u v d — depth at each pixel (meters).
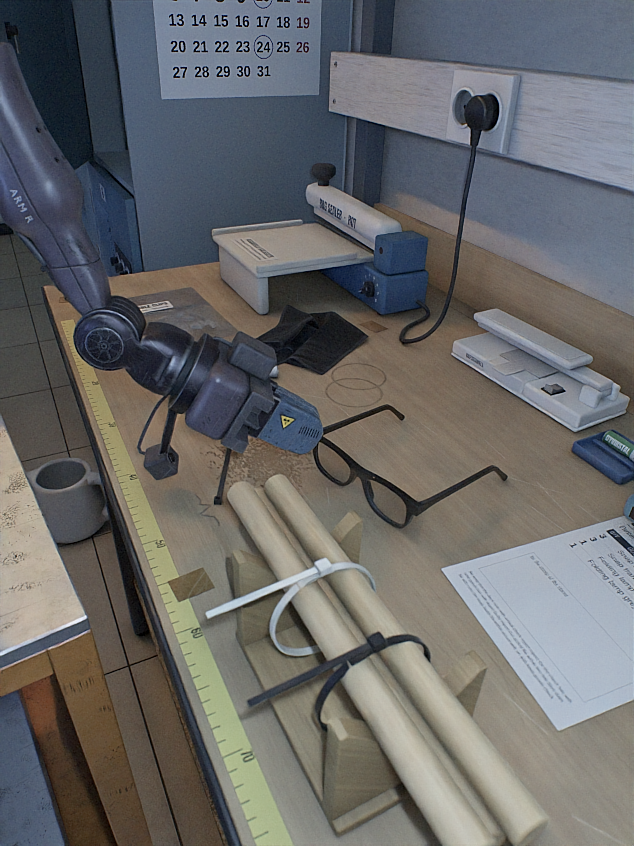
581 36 0.720
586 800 0.350
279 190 1.209
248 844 0.328
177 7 0.973
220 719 0.388
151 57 0.994
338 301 0.973
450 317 0.931
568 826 0.338
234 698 0.401
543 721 0.391
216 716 0.390
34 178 0.409
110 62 1.317
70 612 0.477
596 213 0.761
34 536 0.546
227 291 0.999
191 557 0.505
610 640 0.444
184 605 0.463
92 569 1.628
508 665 0.426
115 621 1.492
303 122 1.161
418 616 0.460
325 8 1.075
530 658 0.430
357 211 0.954
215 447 0.636
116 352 0.465
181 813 1.127
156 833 1.097
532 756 0.372
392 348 0.838
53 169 0.413
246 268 0.904
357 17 1.112
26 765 0.881
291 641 0.427
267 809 0.343
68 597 0.490
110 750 0.569
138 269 1.166
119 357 0.470
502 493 0.584
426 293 1.012
